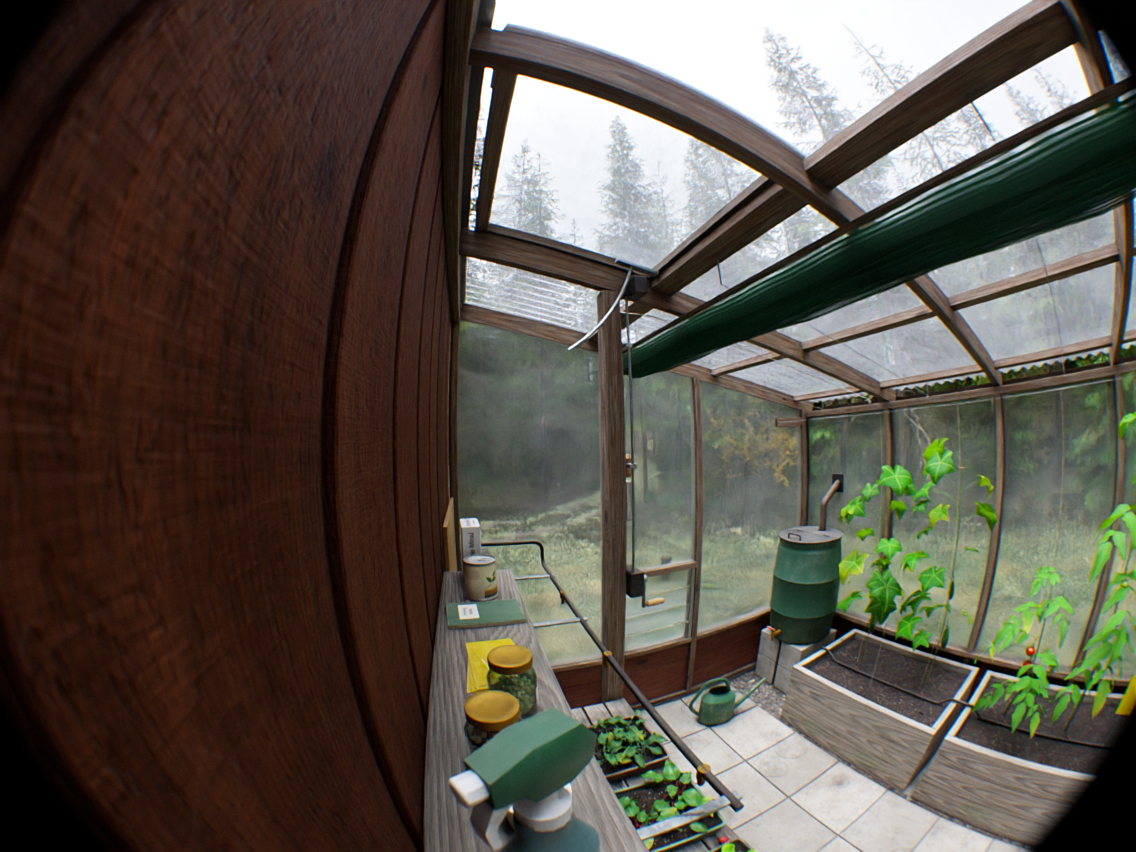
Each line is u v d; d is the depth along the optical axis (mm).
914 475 10575
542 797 115
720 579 6050
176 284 62
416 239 501
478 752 120
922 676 1014
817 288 771
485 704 321
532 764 116
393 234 344
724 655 2080
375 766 156
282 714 85
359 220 231
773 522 9270
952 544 4558
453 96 505
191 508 69
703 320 1202
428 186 548
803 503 2354
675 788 568
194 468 73
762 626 2186
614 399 1236
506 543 1174
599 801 244
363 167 232
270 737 70
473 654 566
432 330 882
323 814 71
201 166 59
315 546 164
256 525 108
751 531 8797
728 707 1600
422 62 297
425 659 478
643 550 8142
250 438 109
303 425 162
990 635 1785
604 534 1219
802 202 697
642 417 15081
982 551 3711
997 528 942
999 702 478
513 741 126
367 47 147
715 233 946
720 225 925
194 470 73
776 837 643
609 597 1157
